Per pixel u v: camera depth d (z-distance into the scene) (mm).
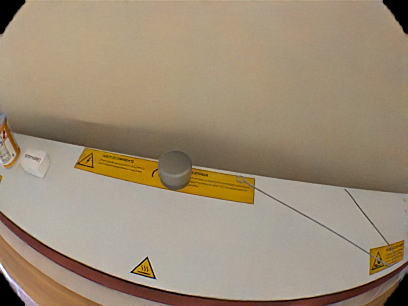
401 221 326
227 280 278
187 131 484
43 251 262
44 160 354
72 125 520
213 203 359
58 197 334
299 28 287
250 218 345
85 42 347
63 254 275
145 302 272
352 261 286
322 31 279
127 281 265
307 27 282
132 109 460
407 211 338
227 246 313
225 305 252
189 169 353
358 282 253
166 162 357
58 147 408
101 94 439
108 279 260
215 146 505
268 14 282
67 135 553
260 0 267
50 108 484
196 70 378
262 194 375
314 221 342
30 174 355
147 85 412
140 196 357
